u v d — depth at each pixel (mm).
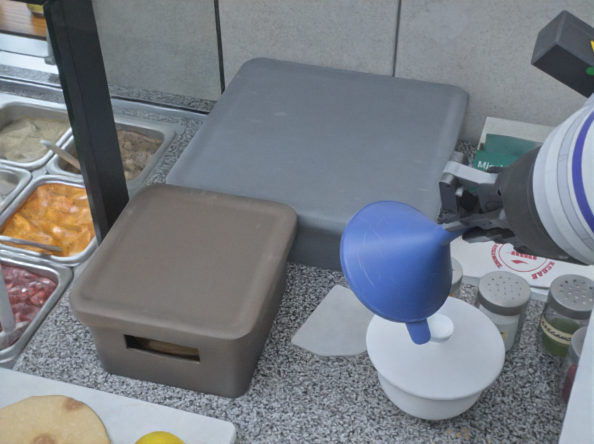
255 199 1056
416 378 879
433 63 1322
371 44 1331
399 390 900
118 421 937
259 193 1104
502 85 1313
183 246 996
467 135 1388
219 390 968
